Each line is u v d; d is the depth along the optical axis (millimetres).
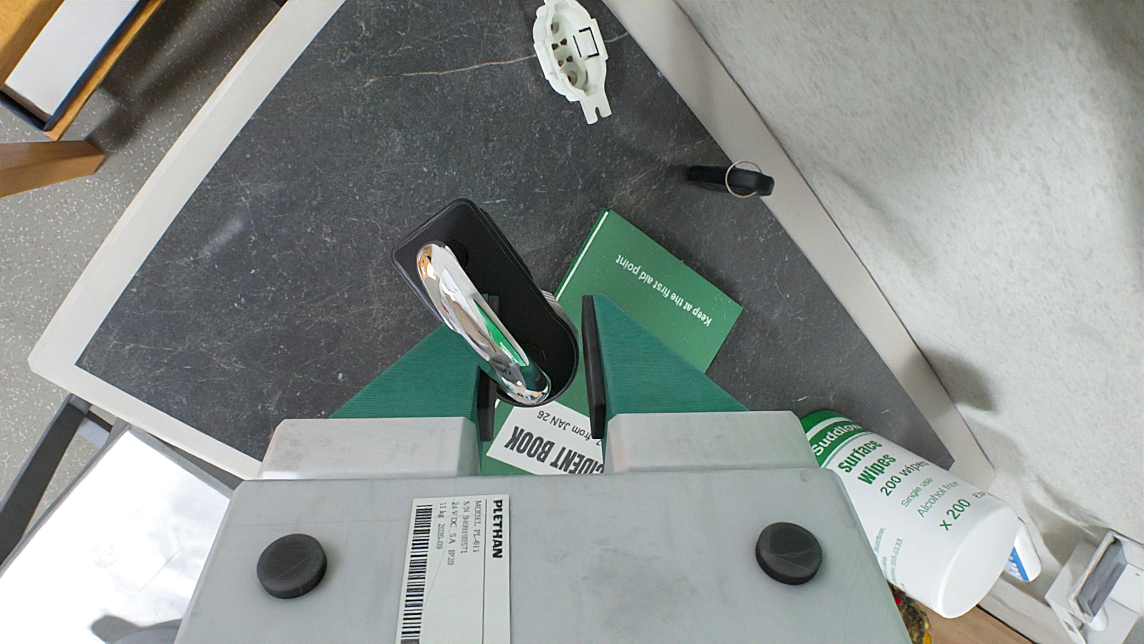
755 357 536
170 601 472
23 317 995
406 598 54
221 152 318
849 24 331
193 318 333
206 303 334
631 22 399
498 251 120
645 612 54
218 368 347
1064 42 248
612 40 394
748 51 413
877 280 587
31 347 1014
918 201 433
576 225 422
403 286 381
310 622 52
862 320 591
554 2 340
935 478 482
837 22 336
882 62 339
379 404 89
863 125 401
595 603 54
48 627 432
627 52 401
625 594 55
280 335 357
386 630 52
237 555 57
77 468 1104
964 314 527
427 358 99
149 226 312
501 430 431
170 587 469
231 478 504
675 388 94
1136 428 475
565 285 427
